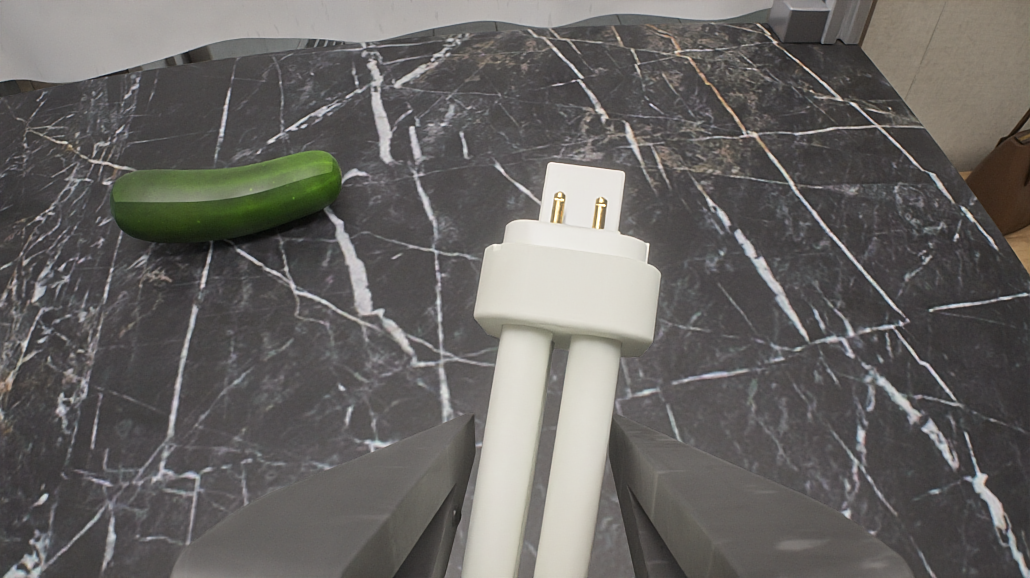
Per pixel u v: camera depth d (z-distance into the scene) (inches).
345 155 19.18
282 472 13.12
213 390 14.30
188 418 13.86
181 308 15.73
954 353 14.73
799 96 21.05
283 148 19.45
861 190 18.24
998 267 16.43
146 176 15.59
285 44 47.34
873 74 22.06
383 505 3.52
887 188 18.31
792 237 17.07
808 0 22.49
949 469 12.90
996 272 16.32
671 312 15.58
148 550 12.00
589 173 5.42
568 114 20.29
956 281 16.12
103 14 20.93
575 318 4.77
